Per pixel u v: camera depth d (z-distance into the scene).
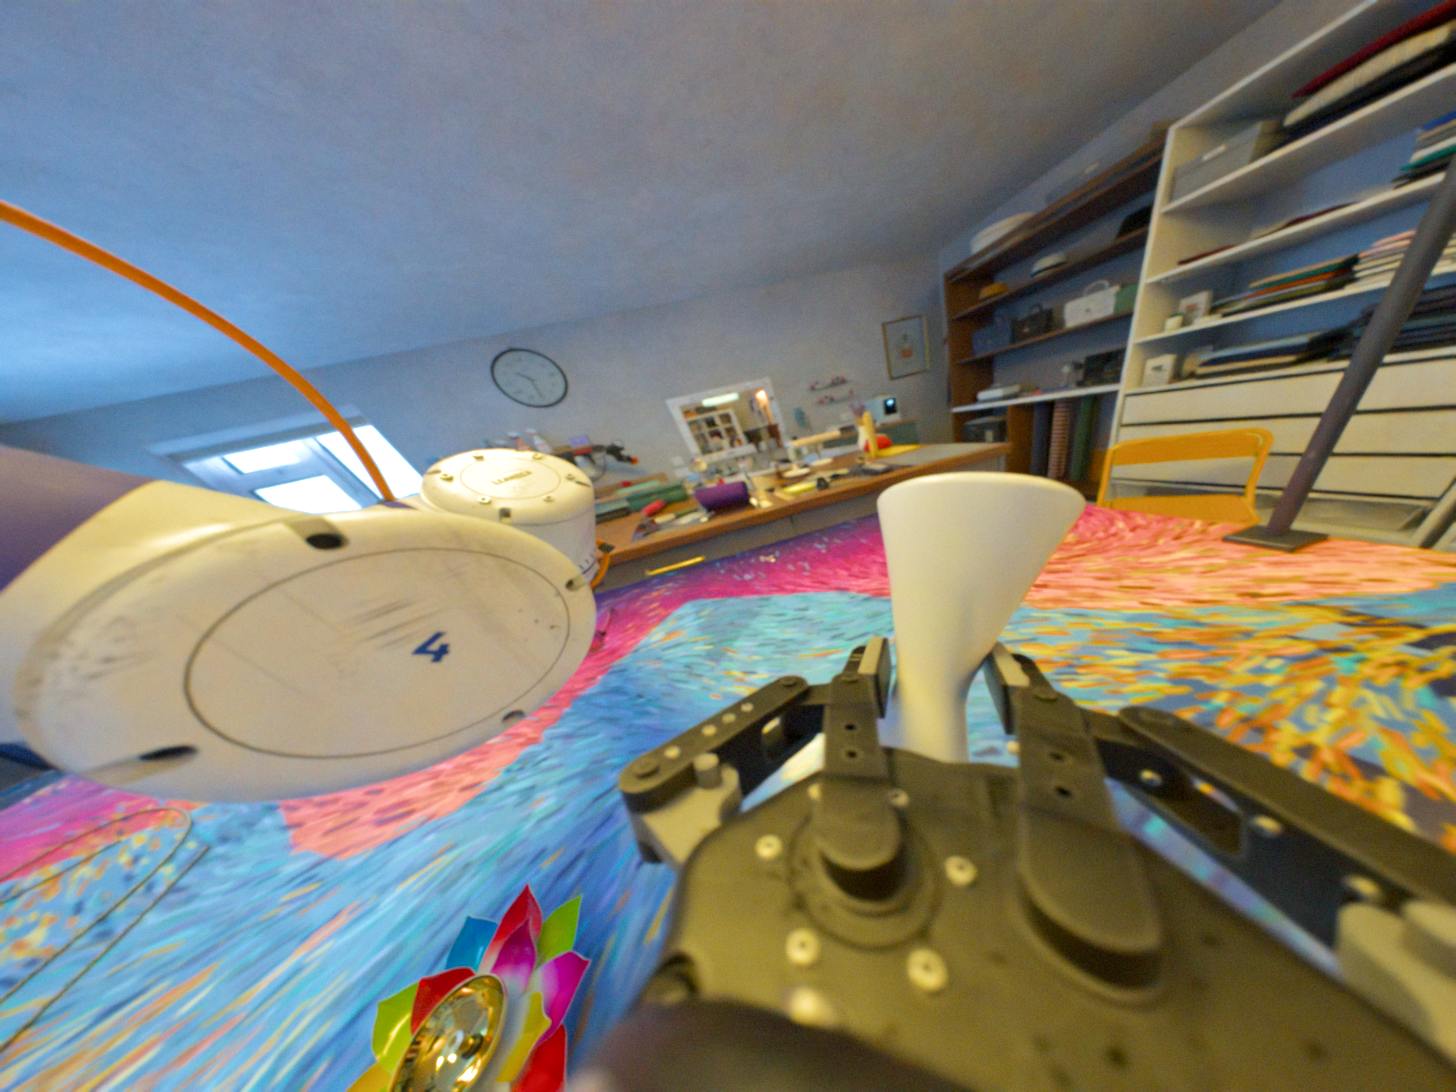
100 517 0.075
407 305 1.794
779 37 0.967
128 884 0.345
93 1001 0.254
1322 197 1.334
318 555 0.078
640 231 1.654
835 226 2.034
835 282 2.731
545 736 0.409
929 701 0.115
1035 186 2.086
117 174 0.912
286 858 0.332
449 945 0.237
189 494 0.091
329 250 1.324
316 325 1.777
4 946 0.313
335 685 0.080
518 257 1.629
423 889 0.276
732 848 0.056
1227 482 1.555
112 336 1.502
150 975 0.262
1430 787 0.201
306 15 0.714
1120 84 1.455
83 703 0.059
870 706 0.085
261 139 0.911
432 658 0.094
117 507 0.077
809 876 0.050
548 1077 0.168
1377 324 0.313
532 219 1.415
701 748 0.081
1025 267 2.301
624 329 2.527
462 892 0.267
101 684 0.060
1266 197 1.436
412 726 0.091
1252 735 0.246
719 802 0.072
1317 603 0.338
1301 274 1.183
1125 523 0.571
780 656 0.449
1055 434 2.373
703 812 0.070
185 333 1.597
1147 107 1.601
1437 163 0.928
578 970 0.196
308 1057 0.202
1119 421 1.810
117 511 0.077
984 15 1.041
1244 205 1.442
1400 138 1.172
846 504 1.011
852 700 0.095
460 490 0.219
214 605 0.068
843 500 1.003
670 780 0.073
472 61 0.855
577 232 1.556
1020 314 2.462
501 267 1.671
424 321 1.986
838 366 3.029
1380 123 1.042
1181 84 1.497
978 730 0.295
